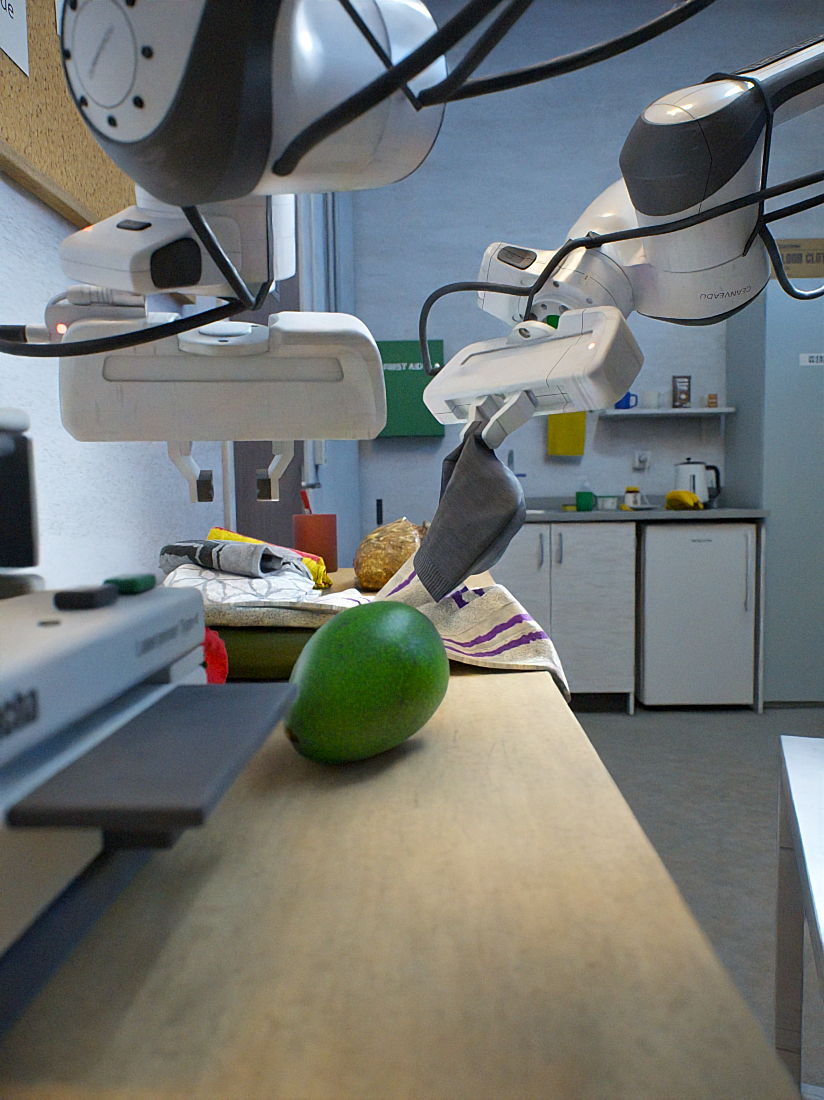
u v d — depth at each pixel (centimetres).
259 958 21.2
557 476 401.5
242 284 43.1
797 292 71.5
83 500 93.9
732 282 63.6
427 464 402.9
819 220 387.8
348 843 28.1
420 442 402.2
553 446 394.3
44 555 84.5
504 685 51.1
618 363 57.8
